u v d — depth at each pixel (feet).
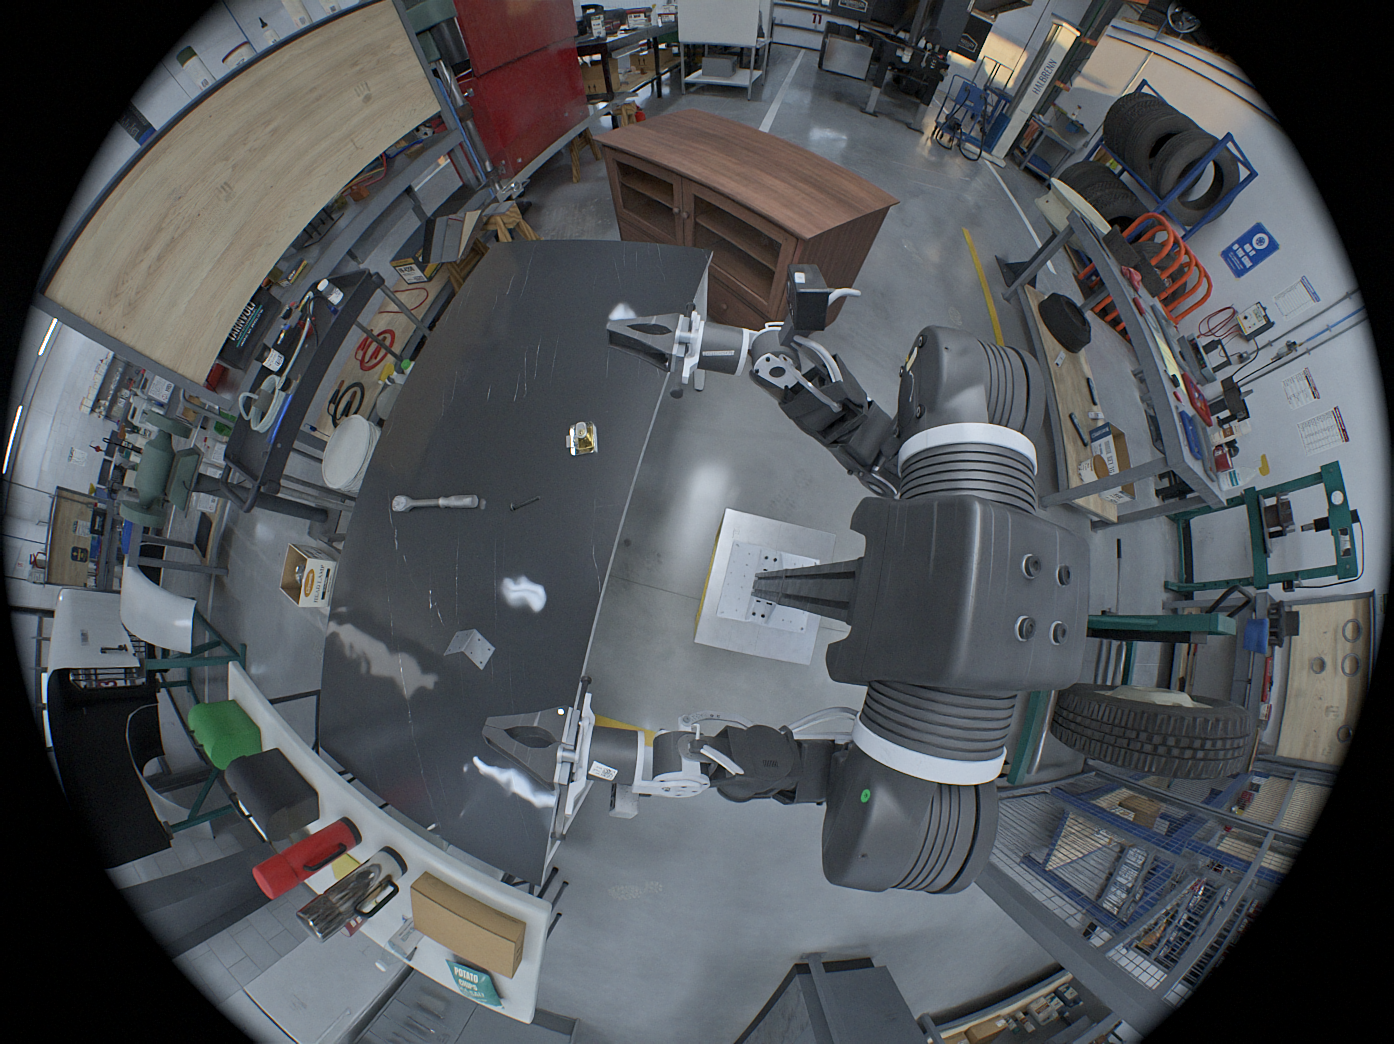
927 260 5.889
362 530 2.066
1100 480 3.251
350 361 4.583
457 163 3.683
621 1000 2.399
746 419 4.857
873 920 2.919
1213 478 1.635
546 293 2.539
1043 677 0.350
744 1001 2.415
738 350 1.125
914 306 5.486
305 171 1.447
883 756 0.468
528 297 2.535
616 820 3.565
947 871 0.313
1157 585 4.073
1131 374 5.542
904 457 0.687
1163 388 2.016
